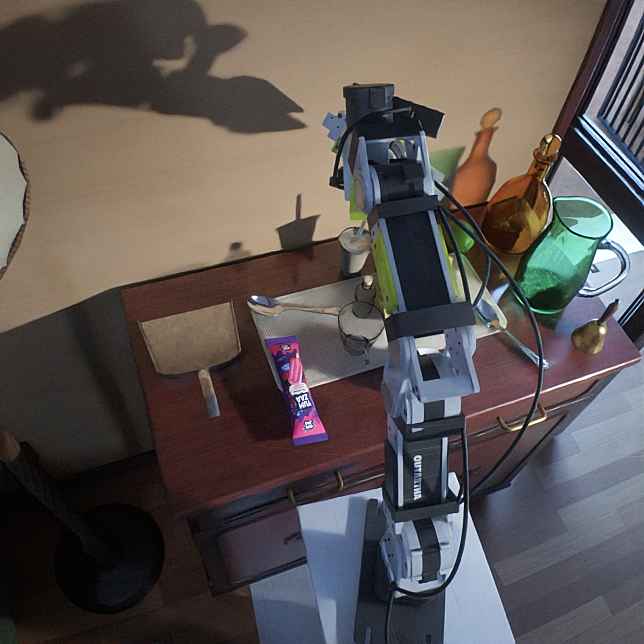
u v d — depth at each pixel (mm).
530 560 1731
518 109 1146
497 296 1191
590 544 1768
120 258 1086
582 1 979
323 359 1073
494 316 1150
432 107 1063
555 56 1066
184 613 1585
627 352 1138
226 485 936
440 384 610
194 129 922
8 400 1308
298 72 907
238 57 851
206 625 1573
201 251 1147
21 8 682
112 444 1641
